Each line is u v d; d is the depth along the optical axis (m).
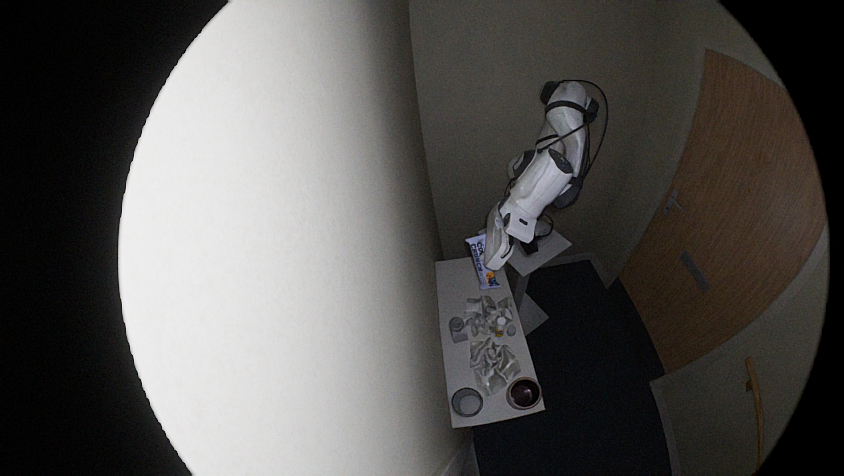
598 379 1.229
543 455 0.925
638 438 0.855
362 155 0.190
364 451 0.093
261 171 0.059
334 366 0.102
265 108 0.051
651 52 0.561
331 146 0.125
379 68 0.225
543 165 0.379
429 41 0.598
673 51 0.425
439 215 1.342
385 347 0.193
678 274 0.939
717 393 0.494
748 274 0.428
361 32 0.134
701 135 0.561
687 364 0.804
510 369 0.562
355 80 0.152
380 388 0.155
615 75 0.739
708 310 0.696
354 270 0.158
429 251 0.730
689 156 0.696
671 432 0.742
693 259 0.813
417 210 0.563
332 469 0.057
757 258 0.368
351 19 0.100
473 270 0.817
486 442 1.018
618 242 1.526
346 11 0.084
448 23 0.540
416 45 0.601
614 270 1.595
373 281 0.197
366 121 0.197
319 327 0.098
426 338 0.418
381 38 0.209
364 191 0.195
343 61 0.117
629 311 1.437
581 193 1.373
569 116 0.459
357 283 0.160
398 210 0.342
